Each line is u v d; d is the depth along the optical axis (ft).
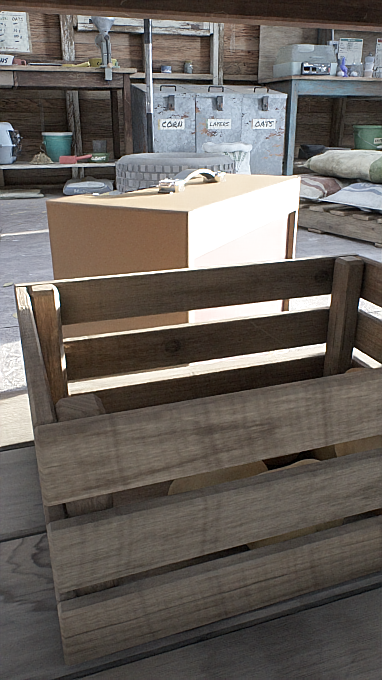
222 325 1.914
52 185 14.383
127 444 0.919
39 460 0.879
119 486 0.946
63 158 12.724
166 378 1.934
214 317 2.837
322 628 1.161
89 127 14.425
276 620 1.180
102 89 13.671
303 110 16.127
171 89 12.853
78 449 0.891
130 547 1.004
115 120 13.920
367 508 1.190
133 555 1.014
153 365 1.880
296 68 13.570
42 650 1.114
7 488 1.603
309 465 1.120
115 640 1.079
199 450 0.975
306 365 2.106
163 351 1.873
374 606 1.213
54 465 0.887
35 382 1.033
